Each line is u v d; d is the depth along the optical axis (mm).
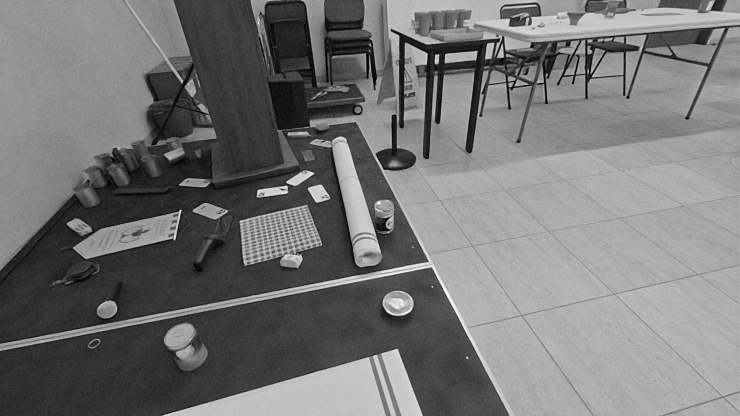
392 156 2285
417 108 3199
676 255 1469
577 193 1900
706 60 4290
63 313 1090
